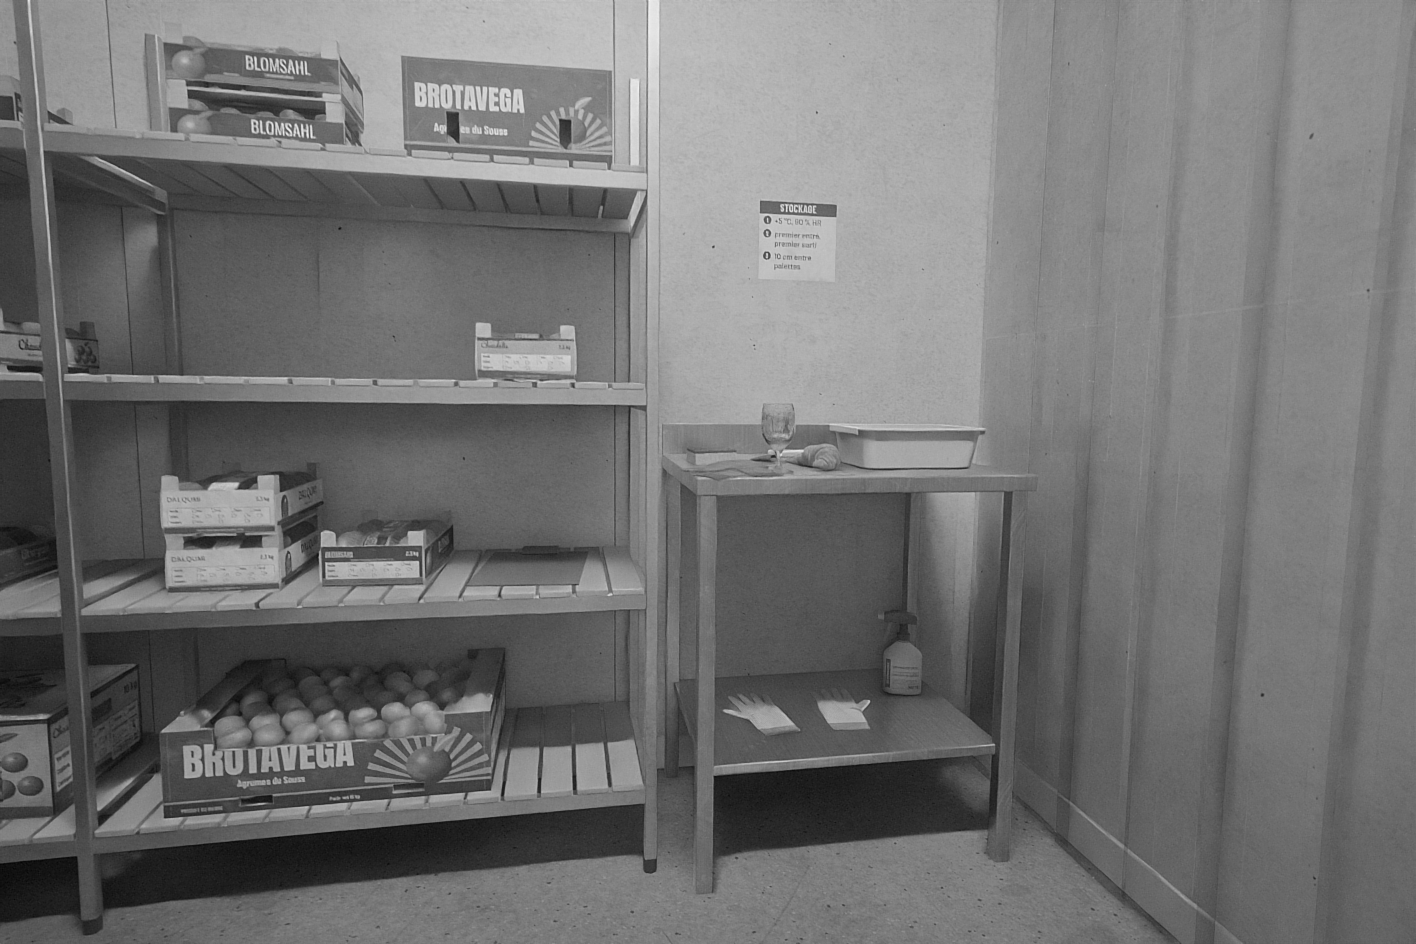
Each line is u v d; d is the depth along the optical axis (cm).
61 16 171.9
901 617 198.6
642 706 211.6
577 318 198.3
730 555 212.0
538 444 199.6
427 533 169.6
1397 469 110.5
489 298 193.8
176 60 146.9
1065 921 154.1
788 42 201.1
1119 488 165.2
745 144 201.7
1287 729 127.6
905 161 209.9
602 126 156.5
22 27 131.8
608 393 155.8
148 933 148.3
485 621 201.7
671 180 199.1
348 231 186.4
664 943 146.3
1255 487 132.8
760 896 160.1
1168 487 151.8
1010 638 167.7
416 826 184.2
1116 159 165.6
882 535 219.7
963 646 227.8
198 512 150.9
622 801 164.9
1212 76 141.5
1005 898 160.7
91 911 147.6
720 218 202.3
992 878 167.1
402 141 186.6
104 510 183.0
